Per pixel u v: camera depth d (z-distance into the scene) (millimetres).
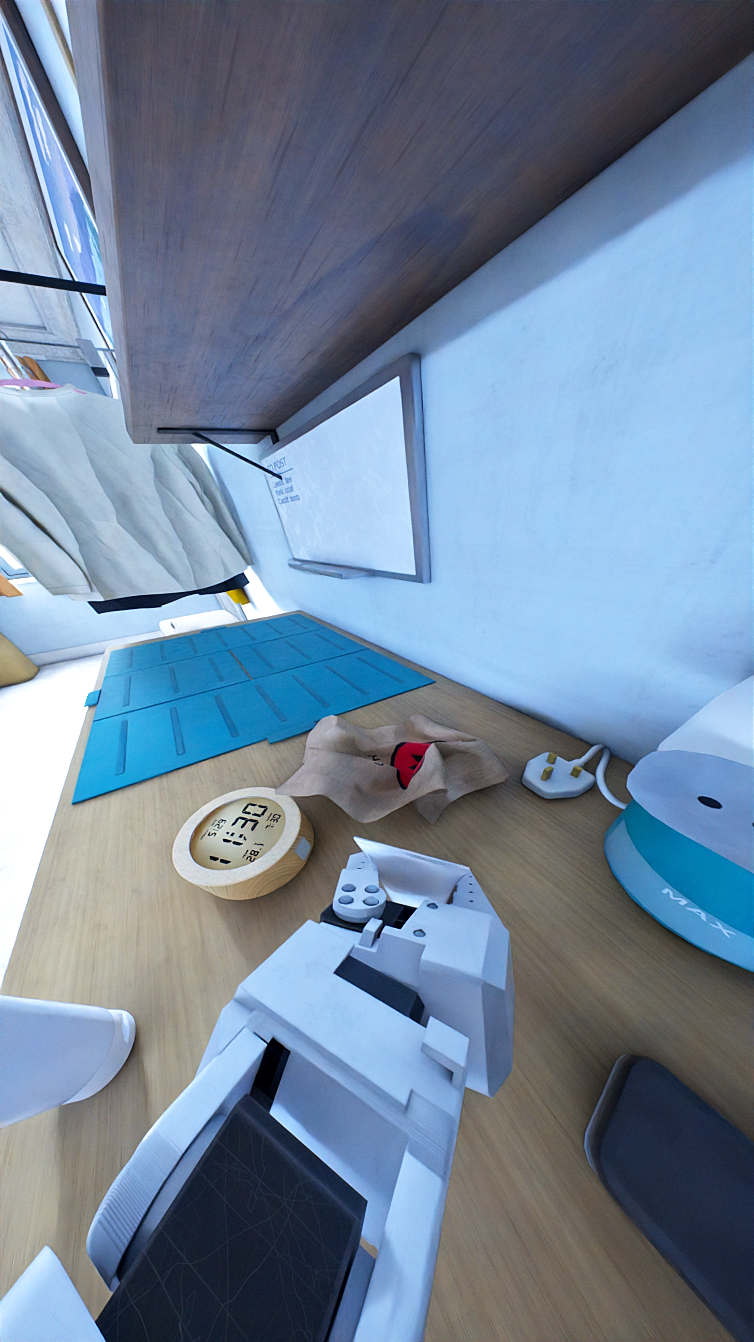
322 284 215
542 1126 138
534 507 267
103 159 138
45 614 2387
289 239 178
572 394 210
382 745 354
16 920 822
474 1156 133
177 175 141
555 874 229
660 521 208
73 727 1654
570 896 216
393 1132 70
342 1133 73
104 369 617
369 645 661
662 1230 106
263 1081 87
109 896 241
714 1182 113
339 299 231
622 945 190
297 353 300
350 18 101
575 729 355
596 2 102
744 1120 135
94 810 319
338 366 333
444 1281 112
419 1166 65
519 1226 119
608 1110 130
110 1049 157
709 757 76
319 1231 55
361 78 115
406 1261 54
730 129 129
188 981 192
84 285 527
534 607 316
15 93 642
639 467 202
